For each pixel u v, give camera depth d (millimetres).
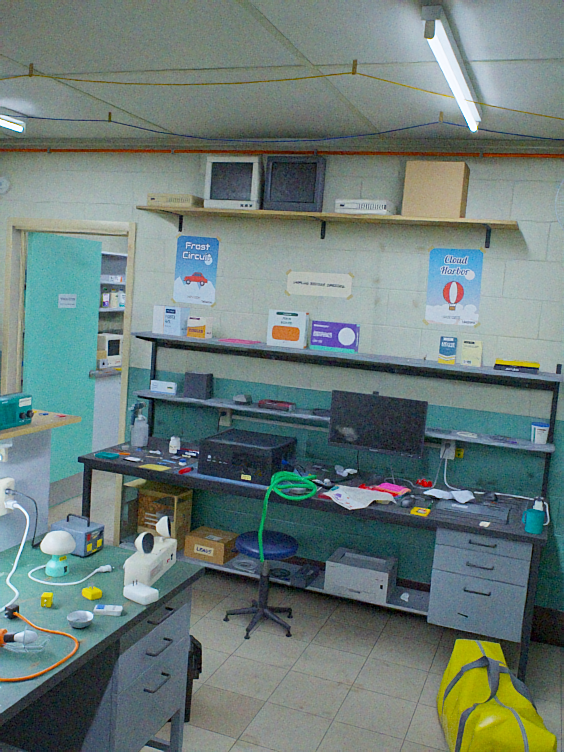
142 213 4532
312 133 3966
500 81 2776
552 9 2065
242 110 3565
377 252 4047
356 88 3029
